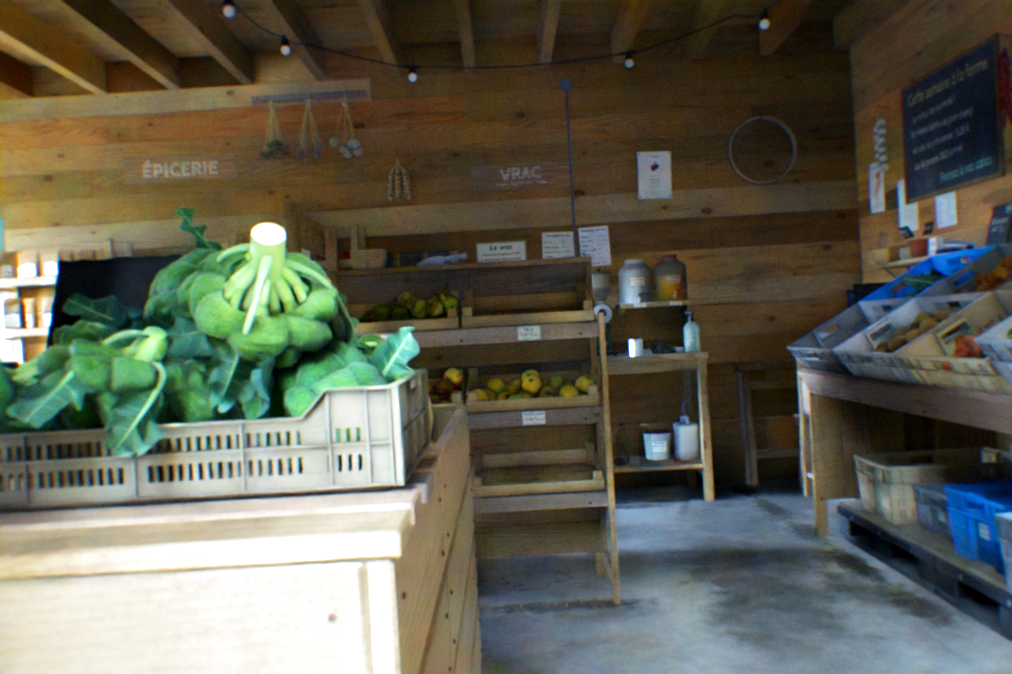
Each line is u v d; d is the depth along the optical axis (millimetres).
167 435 1058
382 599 846
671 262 5794
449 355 3961
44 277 5636
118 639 846
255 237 1080
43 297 6013
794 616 3295
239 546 845
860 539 4223
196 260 1354
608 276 6012
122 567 845
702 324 6015
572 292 3839
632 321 6015
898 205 5403
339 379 1146
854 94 5964
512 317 3557
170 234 6010
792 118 5998
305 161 5936
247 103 5999
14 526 984
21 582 848
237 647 846
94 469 1059
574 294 3841
